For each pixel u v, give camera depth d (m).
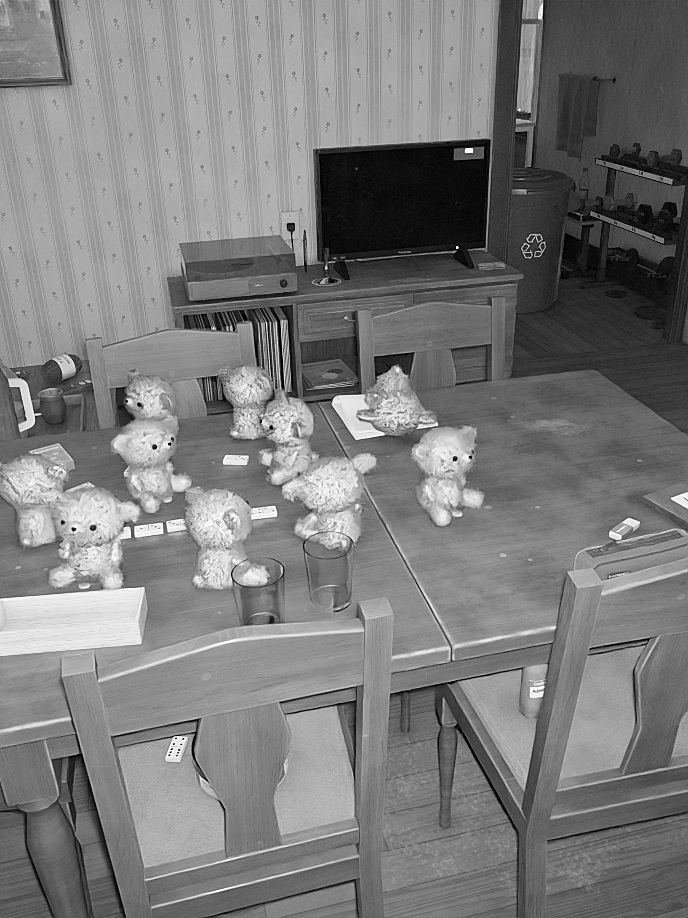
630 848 1.763
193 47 3.260
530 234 4.728
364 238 3.494
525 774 1.348
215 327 3.615
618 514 1.488
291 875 1.235
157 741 1.431
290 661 0.988
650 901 1.657
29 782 1.189
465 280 3.435
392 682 1.276
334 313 3.365
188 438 1.811
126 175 3.403
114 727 0.972
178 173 3.446
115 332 3.669
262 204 3.580
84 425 2.617
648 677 1.164
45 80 3.179
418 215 3.506
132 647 1.204
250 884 1.221
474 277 3.456
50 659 1.186
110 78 3.239
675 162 4.592
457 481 1.497
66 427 2.624
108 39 3.180
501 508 1.517
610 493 1.554
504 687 1.523
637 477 1.605
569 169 5.881
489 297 2.087
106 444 1.795
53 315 3.575
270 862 1.207
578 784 1.277
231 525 1.247
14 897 1.702
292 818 1.285
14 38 3.099
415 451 1.426
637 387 3.933
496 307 2.081
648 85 4.876
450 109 3.593
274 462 1.644
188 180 3.467
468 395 1.976
